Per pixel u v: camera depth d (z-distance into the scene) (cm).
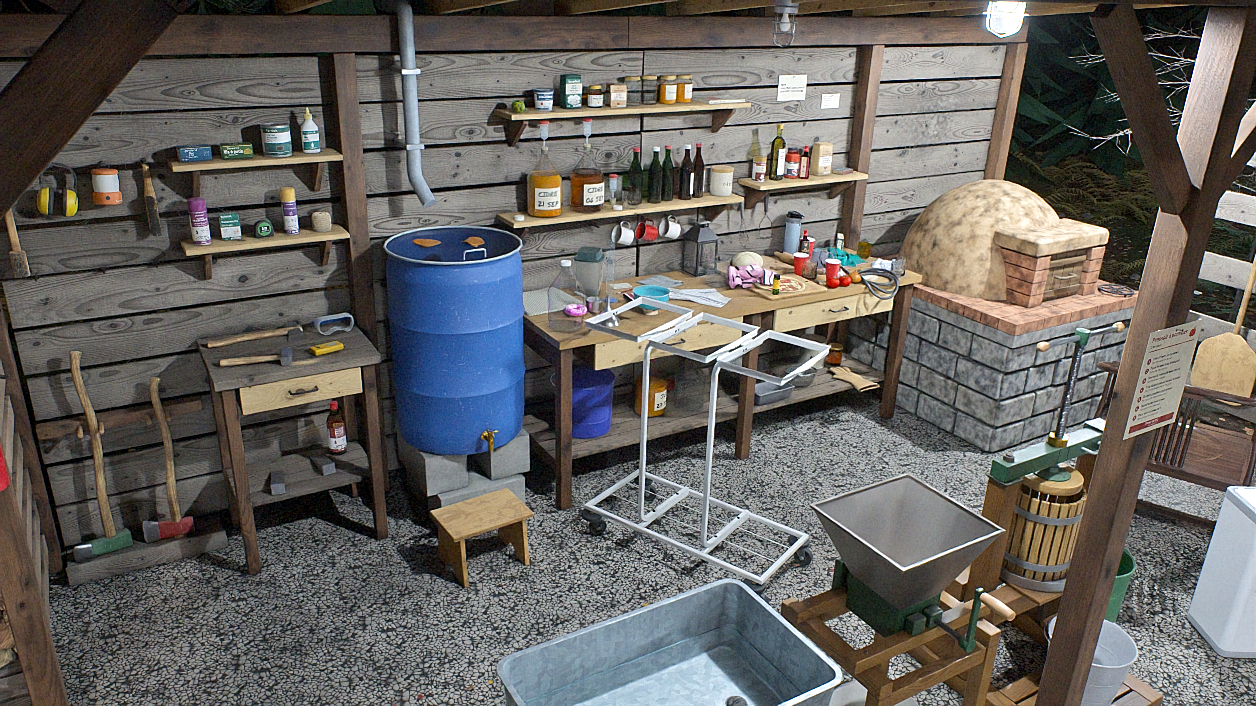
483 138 415.8
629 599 372.4
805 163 496.5
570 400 412.2
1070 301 501.1
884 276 494.5
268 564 386.9
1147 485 469.9
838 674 226.3
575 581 382.3
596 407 441.2
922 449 498.8
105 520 378.7
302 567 385.7
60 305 352.5
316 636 346.6
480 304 375.0
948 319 501.2
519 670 230.4
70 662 330.1
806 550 394.1
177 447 393.3
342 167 380.5
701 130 474.1
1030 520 308.5
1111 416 234.4
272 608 360.8
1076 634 254.6
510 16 394.6
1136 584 391.8
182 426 391.5
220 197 368.2
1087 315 493.9
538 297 446.3
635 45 429.1
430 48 381.9
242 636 345.4
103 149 342.1
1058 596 309.3
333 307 407.2
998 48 564.1
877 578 246.5
